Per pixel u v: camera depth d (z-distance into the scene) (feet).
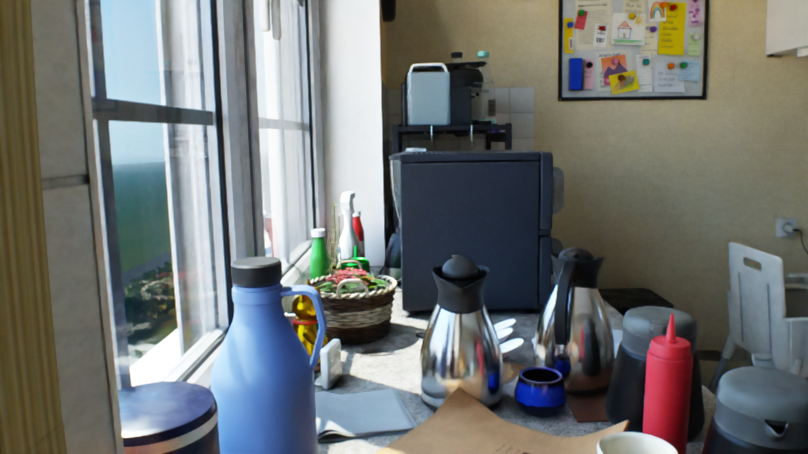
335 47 6.317
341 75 6.356
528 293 4.671
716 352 8.404
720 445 2.008
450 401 2.972
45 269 0.462
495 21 7.922
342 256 5.595
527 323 4.483
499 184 4.558
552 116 8.087
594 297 3.240
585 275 3.227
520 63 7.995
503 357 3.733
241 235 3.393
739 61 7.936
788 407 1.866
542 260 4.633
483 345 2.997
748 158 8.112
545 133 8.126
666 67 7.937
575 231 8.292
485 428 2.854
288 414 2.257
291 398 2.261
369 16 6.268
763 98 7.997
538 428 2.863
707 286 8.368
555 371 3.070
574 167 8.171
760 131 8.059
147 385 1.581
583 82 7.982
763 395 1.923
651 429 2.394
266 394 2.208
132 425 1.354
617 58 7.931
